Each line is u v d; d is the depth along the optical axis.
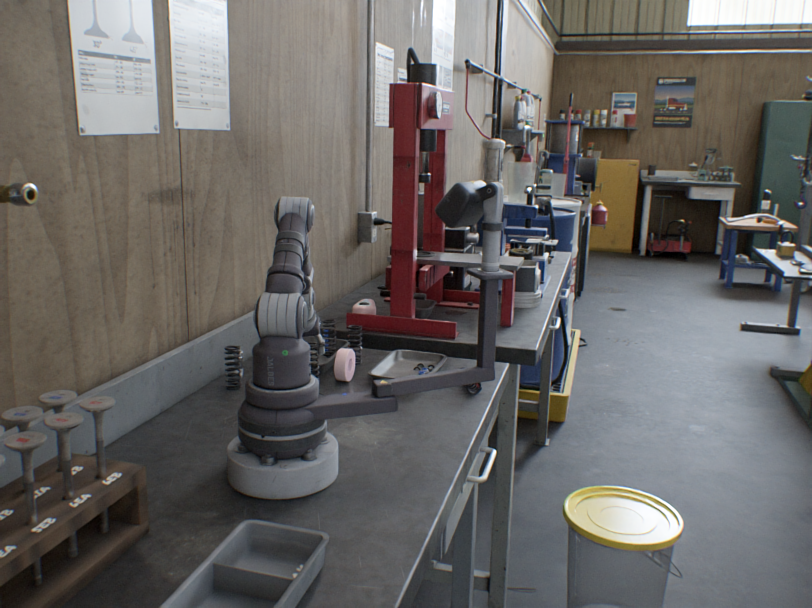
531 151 6.829
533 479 3.072
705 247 9.170
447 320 2.074
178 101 1.407
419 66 1.925
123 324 1.301
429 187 2.175
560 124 7.232
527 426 3.625
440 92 1.870
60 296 1.143
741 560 2.513
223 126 1.576
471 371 1.188
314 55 2.017
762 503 2.907
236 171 1.649
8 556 0.741
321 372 1.579
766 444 3.466
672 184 8.532
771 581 2.397
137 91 1.284
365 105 2.460
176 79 1.395
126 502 0.943
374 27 2.488
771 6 8.619
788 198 8.363
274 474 1.044
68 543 0.868
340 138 2.260
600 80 9.114
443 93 2.005
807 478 3.127
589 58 9.097
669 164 9.089
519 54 6.096
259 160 1.752
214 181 1.561
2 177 1.016
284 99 1.857
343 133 2.281
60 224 1.131
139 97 1.291
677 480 3.087
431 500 1.061
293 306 1.048
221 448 1.220
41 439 0.782
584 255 6.400
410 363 1.675
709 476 3.129
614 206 8.923
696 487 3.029
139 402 1.298
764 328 5.472
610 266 8.067
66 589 0.817
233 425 1.315
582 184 7.703
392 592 0.848
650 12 8.978
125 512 0.947
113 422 1.232
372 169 2.587
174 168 1.414
